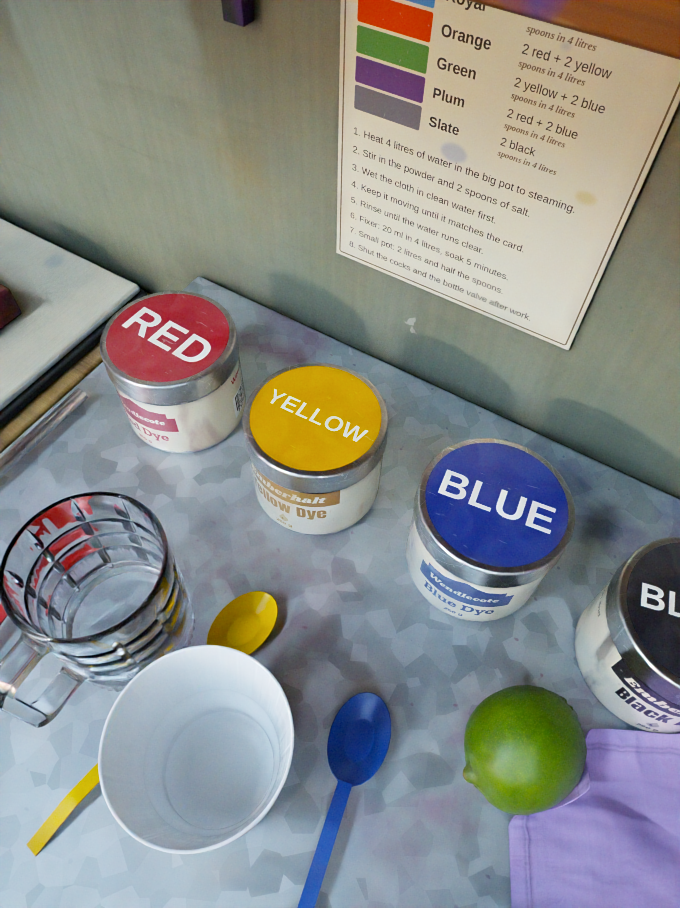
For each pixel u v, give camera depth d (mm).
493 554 375
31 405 607
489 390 529
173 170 542
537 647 428
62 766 381
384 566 458
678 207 349
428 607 442
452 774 384
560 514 391
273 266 562
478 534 382
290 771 383
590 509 489
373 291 519
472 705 407
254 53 420
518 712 349
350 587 448
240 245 565
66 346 621
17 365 605
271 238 538
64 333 629
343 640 428
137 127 528
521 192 386
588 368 459
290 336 580
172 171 543
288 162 470
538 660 424
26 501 479
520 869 355
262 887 351
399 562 460
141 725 336
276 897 348
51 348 618
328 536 470
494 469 408
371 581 451
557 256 404
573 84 329
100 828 364
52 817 360
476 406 541
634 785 381
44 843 356
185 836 315
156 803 337
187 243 604
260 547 464
